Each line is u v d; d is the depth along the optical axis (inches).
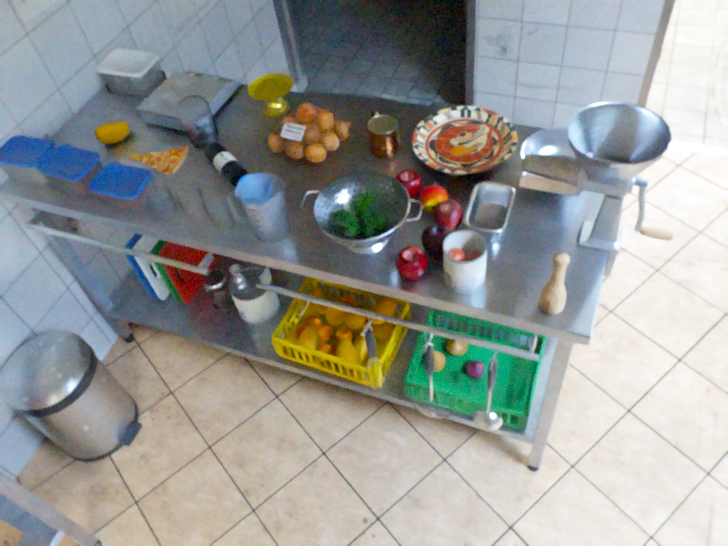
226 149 76.68
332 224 63.80
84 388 80.75
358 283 61.74
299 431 90.23
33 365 80.44
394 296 61.12
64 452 92.13
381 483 84.12
